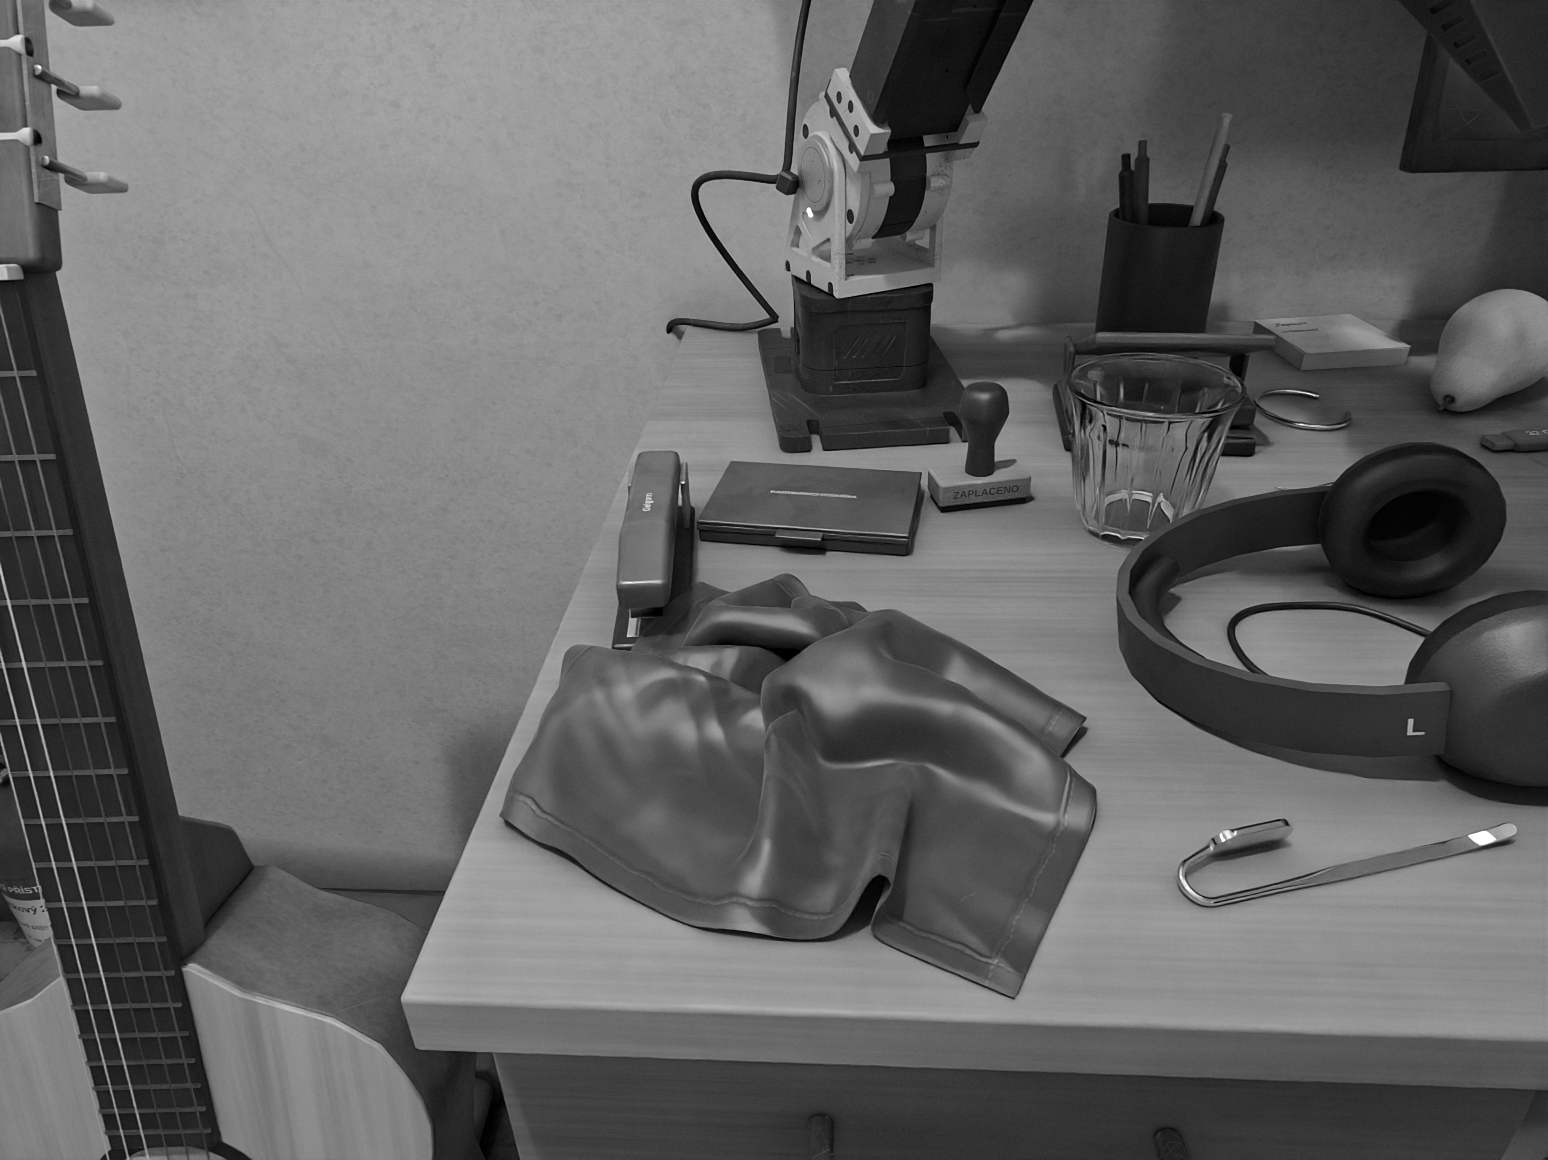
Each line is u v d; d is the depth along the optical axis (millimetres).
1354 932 340
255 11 802
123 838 504
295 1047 547
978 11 549
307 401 962
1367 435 661
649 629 482
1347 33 768
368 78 821
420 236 881
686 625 487
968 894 356
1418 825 378
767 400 738
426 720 1142
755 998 325
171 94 836
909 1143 414
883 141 600
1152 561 495
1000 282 872
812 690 409
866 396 709
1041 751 391
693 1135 420
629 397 941
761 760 416
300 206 874
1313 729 392
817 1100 404
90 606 471
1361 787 396
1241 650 466
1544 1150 789
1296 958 332
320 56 816
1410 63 775
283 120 841
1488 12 289
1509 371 667
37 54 432
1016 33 569
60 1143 565
